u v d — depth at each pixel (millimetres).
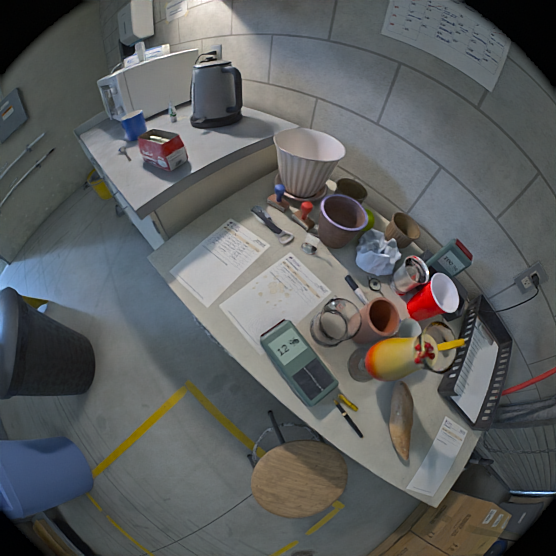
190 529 665
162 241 574
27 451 333
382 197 579
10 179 725
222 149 473
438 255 411
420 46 147
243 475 878
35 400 797
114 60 680
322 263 518
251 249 518
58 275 1225
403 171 463
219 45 410
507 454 508
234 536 677
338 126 495
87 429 838
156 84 467
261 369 413
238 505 789
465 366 423
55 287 1182
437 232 505
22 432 613
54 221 1452
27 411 727
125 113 491
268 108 590
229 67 349
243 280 485
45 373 571
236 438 965
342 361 429
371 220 517
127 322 1155
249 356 421
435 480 301
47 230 1403
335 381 381
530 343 349
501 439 556
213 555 572
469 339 402
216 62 345
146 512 668
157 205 419
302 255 522
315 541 674
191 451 907
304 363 390
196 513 732
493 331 468
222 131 519
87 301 1175
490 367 421
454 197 393
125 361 1062
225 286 476
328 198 475
